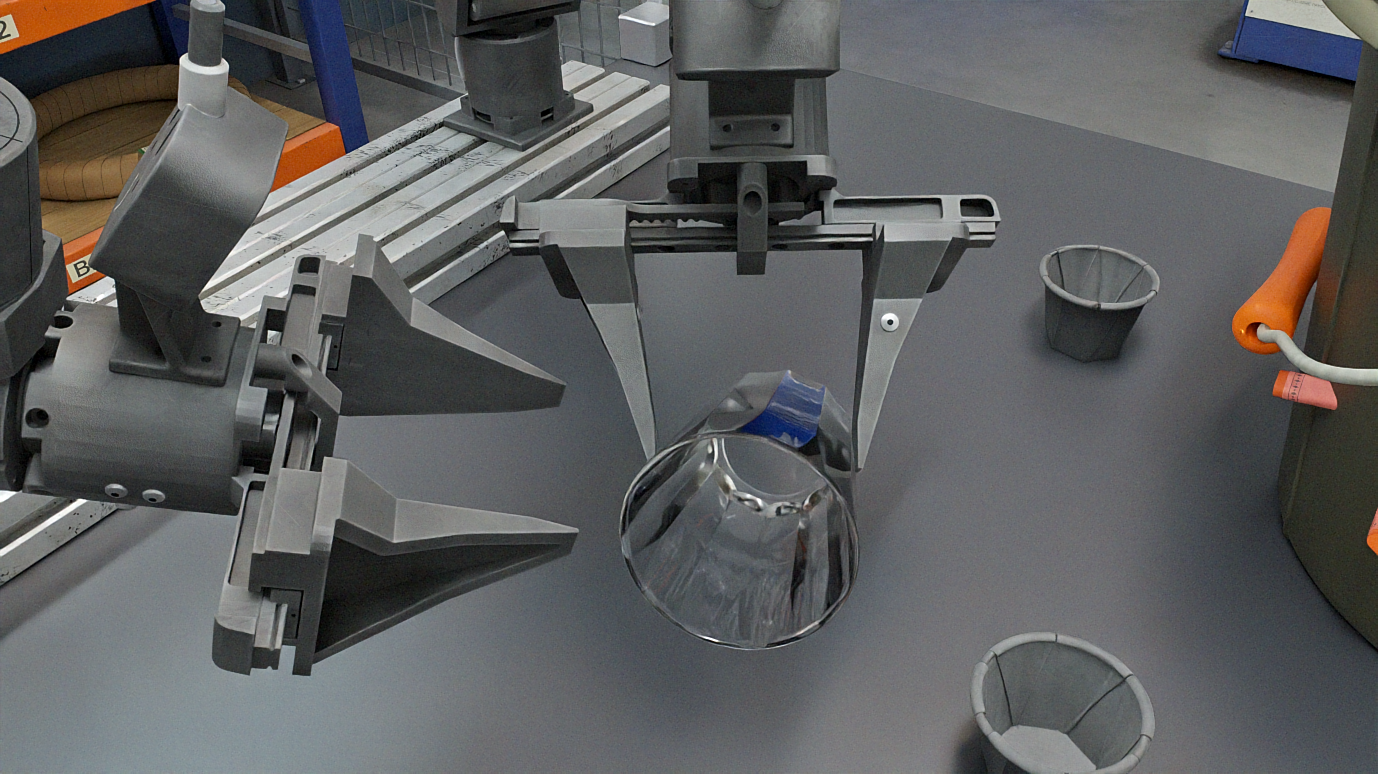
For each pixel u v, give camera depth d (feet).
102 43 8.081
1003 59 9.228
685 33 1.015
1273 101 8.513
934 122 2.654
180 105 0.890
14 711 1.404
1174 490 1.669
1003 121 2.651
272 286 1.920
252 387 1.010
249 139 0.914
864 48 9.467
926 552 1.584
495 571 1.099
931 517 1.638
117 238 0.877
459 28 2.175
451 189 2.175
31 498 1.559
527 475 1.728
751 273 1.331
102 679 1.441
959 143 2.566
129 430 0.996
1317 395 1.383
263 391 1.011
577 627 1.494
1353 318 1.303
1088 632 1.466
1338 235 1.341
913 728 1.359
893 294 1.227
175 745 1.362
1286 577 1.530
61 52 7.868
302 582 0.934
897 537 1.608
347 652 1.469
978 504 1.656
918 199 1.296
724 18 1.005
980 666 1.257
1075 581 1.535
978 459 1.733
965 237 1.197
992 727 1.325
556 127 2.346
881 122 2.660
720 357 1.952
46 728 1.383
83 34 7.947
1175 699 1.381
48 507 1.611
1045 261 1.910
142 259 0.892
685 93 1.282
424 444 1.790
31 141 0.888
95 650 1.478
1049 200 2.353
